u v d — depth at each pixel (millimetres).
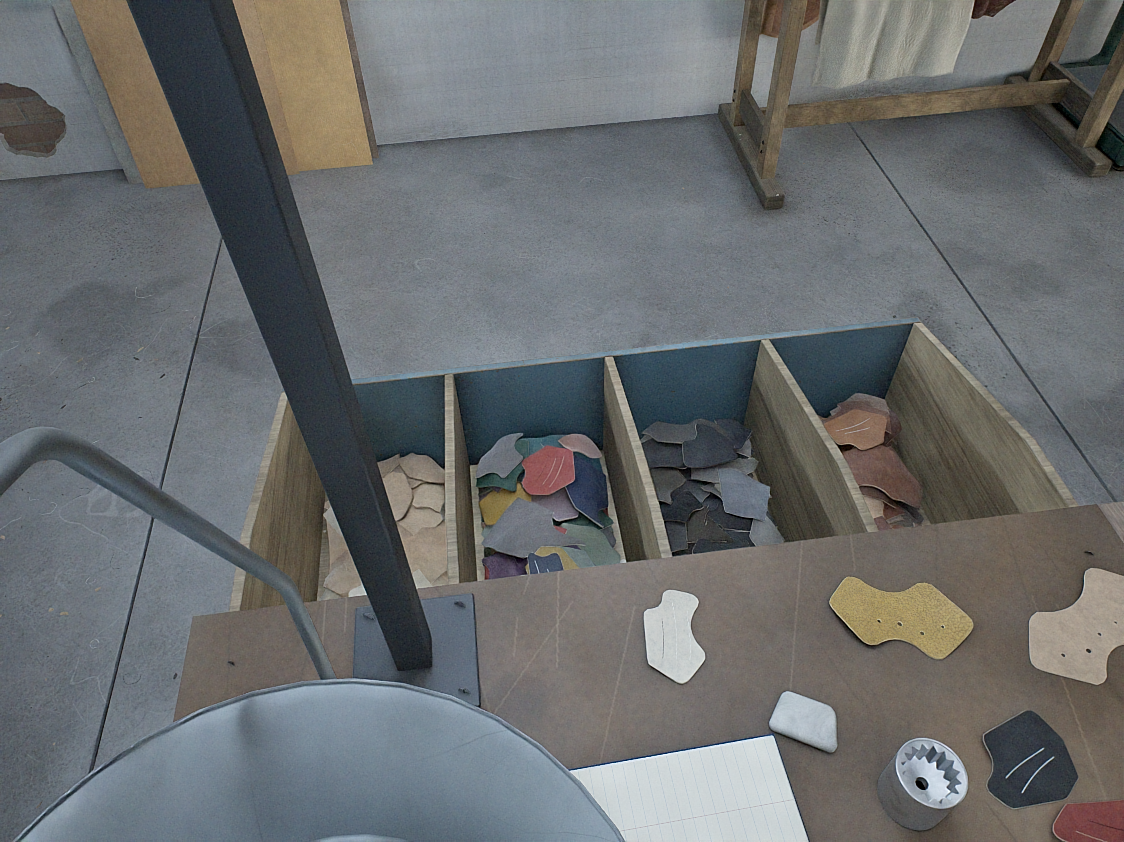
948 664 654
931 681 645
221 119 308
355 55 2556
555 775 318
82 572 1744
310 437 442
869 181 2611
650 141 2810
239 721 338
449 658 664
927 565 713
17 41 2466
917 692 639
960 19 2241
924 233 2425
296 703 341
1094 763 601
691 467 1112
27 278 2417
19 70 2527
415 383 1118
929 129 2805
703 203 2560
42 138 2706
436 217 2555
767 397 1136
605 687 650
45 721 1533
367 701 341
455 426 1033
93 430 2011
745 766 593
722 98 2881
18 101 2612
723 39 2726
